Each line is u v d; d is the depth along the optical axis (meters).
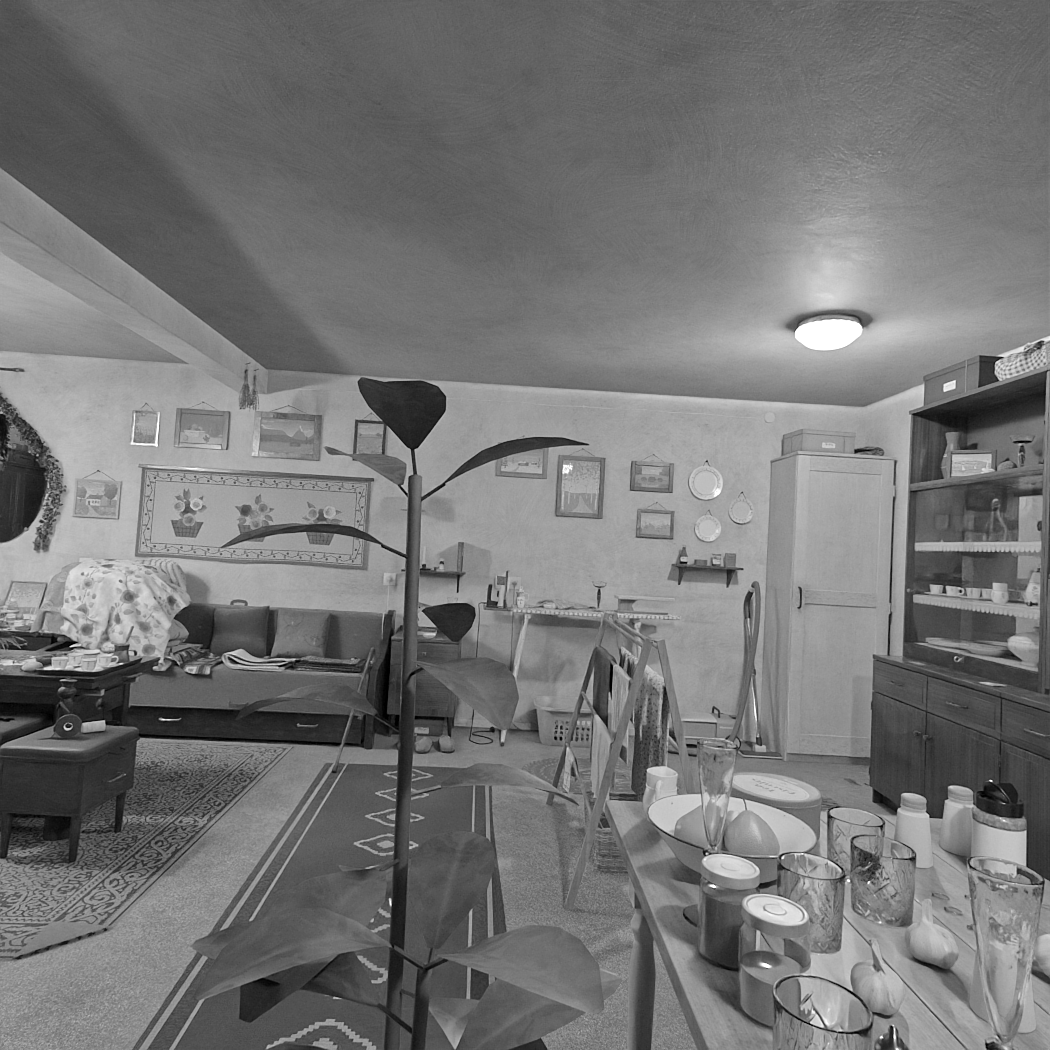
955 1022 0.827
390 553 5.051
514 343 4.042
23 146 2.249
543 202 2.386
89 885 2.540
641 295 3.184
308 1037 1.835
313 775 3.817
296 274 3.177
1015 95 1.747
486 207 2.444
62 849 2.807
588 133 1.983
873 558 4.672
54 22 1.689
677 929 0.985
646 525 5.105
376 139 2.074
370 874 0.695
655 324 3.571
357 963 0.614
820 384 4.580
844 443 4.806
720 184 2.212
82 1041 1.796
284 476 5.038
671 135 1.971
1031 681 3.025
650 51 1.653
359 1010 1.947
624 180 2.218
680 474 5.135
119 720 3.575
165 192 2.485
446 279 3.127
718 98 1.805
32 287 3.592
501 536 5.079
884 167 2.077
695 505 5.129
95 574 4.316
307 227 2.689
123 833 2.974
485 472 5.094
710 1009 0.818
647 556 5.105
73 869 2.651
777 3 1.496
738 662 5.094
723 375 4.486
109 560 4.541
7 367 5.024
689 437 5.147
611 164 2.132
